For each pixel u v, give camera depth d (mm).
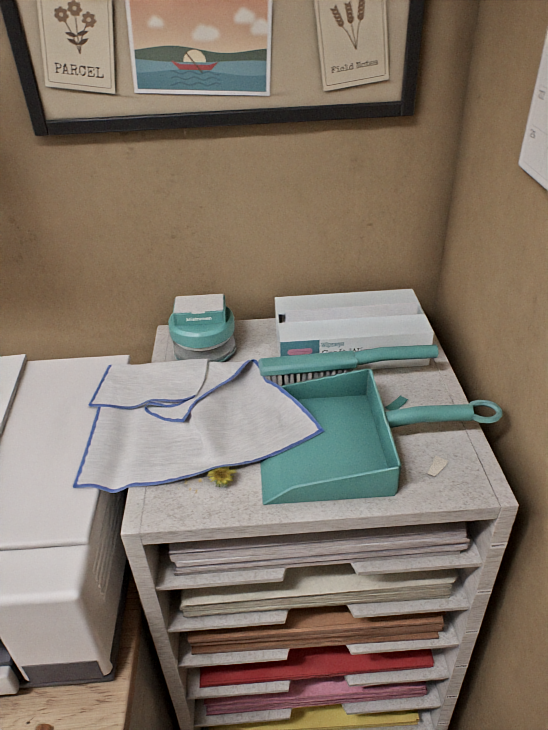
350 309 743
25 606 526
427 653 797
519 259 591
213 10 627
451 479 600
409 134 727
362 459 623
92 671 599
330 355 698
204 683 777
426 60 679
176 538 569
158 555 647
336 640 733
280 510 576
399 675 784
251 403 701
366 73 672
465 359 765
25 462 640
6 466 636
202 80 667
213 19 632
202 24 634
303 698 826
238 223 783
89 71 653
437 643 732
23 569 545
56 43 635
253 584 678
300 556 625
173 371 736
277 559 623
